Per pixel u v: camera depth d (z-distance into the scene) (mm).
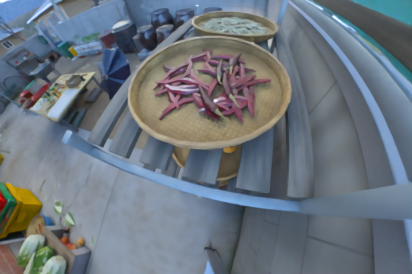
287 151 257
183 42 391
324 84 329
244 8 1972
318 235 220
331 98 293
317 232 228
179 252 926
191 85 312
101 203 1084
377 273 75
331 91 294
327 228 203
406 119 60
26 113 1824
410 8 52
